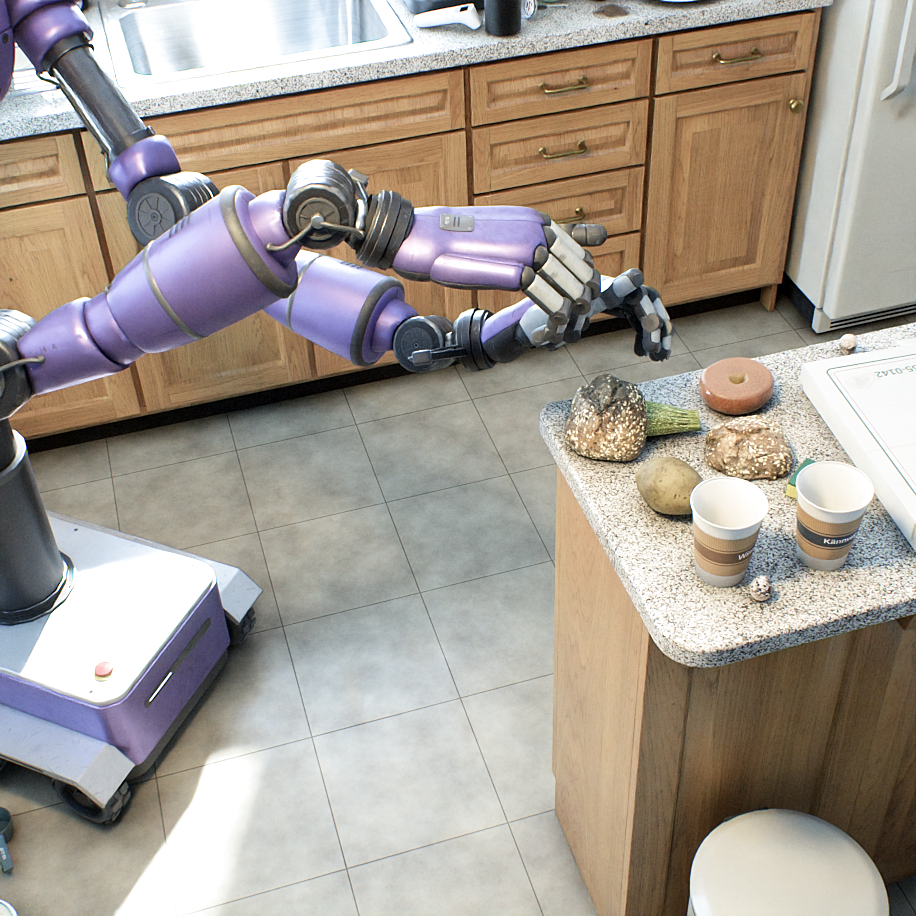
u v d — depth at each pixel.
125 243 2.881
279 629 2.796
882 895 1.805
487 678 2.677
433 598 2.849
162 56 3.096
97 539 2.616
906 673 1.894
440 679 2.679
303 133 2.853
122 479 3.179
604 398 1.749
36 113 2.638
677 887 2.096
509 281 1.494
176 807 2.467
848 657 1.835
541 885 2.319
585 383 3.405
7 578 2.397
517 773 2.499
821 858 1.826
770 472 1.735
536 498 3.079
